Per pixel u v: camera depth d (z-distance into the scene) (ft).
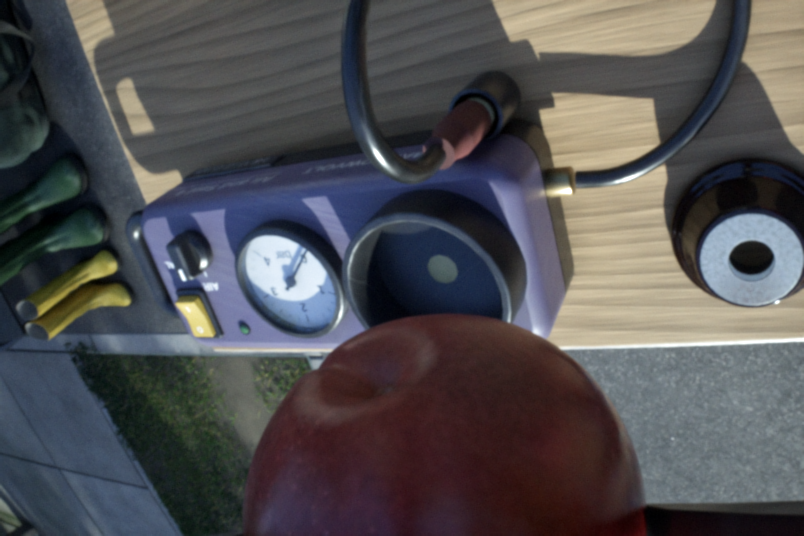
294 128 1.392
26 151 5.179
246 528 0.295
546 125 1.184
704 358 4.101
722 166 1.074
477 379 0.289
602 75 1.104
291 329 1.294
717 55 1.015
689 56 1.034
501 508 0.248
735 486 4.461
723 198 1.053
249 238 1.215
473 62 1.181
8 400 8.374
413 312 1.192
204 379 6.180
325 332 1.252
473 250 1.085
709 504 0.283
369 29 1.225
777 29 0.959
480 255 0.982
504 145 1.066
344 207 1.144
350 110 0.765
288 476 0.274
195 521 7.615
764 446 4.220
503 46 1.146
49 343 7.120
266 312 1.307
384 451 0.260
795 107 1.001
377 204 1.116
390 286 1.184
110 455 7.778
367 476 0.256
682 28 1.018
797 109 1.001
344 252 1.190
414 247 1.126
